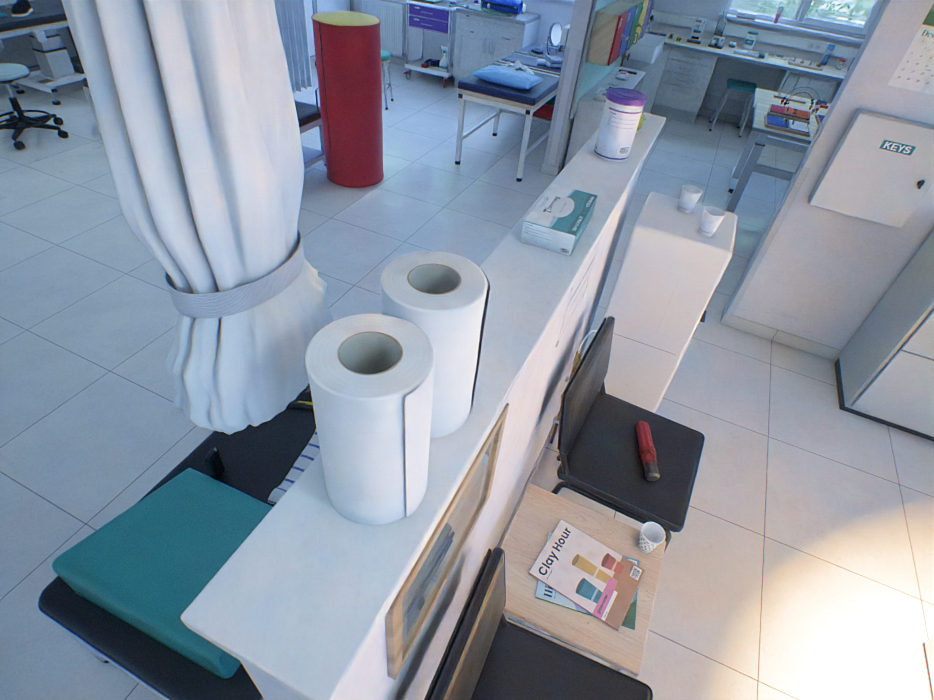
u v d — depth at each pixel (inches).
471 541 49.05
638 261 73.10
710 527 86.16
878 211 97.76
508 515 76.71
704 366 115.84
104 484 81.70
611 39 153.22
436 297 23.37
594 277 69.85
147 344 105.10
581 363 64.55
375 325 21.61
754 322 124.42
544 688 49.49
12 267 119.22
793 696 68.40
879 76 88.98
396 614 27.13
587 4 148.82
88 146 168.41
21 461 83.20
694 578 79.39
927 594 80.64
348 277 127.97
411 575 27.33
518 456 60.64
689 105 233.10
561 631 55.40
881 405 103.37
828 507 91.11
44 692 61.10
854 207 99.03
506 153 193.82
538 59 185.61
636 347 81.65
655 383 84.17
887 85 89.23
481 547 58.72
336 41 134.46
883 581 81.65
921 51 84.81
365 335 21.29
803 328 120.47
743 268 148.72
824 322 117.64
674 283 72.77
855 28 212.80
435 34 251.65
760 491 92.37
